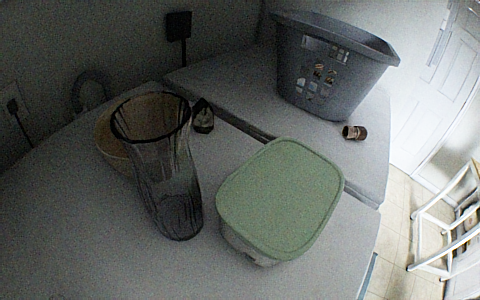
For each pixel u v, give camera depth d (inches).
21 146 12.51
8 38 6.75
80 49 15.41
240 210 8.19
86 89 18.57
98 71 18.92
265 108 20.87
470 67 34.56
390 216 54.56
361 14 28.02
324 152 17.20
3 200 7.04
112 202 10.86
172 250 9.61
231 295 8.26
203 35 30.69
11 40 7.21
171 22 22.99
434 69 45.91
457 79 40.43
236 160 15.23
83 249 7.99
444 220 52.27
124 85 23.35
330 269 9.69
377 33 28.15
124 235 9.53
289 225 7.91
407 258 42.22
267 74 27.23
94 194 10.88
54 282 5.52
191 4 24.86
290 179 9.75
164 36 24.60
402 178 68.60
